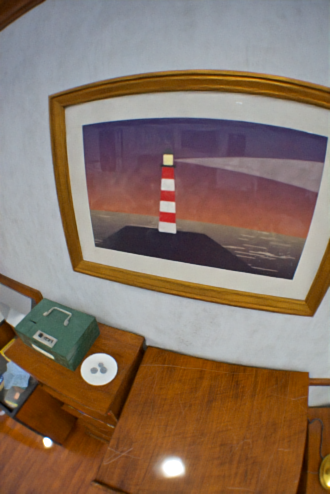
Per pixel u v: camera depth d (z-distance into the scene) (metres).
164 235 0.502
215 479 0.363
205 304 0.597
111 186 0.480
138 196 0.473
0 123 0.502
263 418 0.493
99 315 0.780
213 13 0.250
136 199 0.478
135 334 0.716
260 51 0.273
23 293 0.895
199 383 0.609
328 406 0.724
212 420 0.512
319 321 0.513
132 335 0.711
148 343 0.774
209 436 0.473
